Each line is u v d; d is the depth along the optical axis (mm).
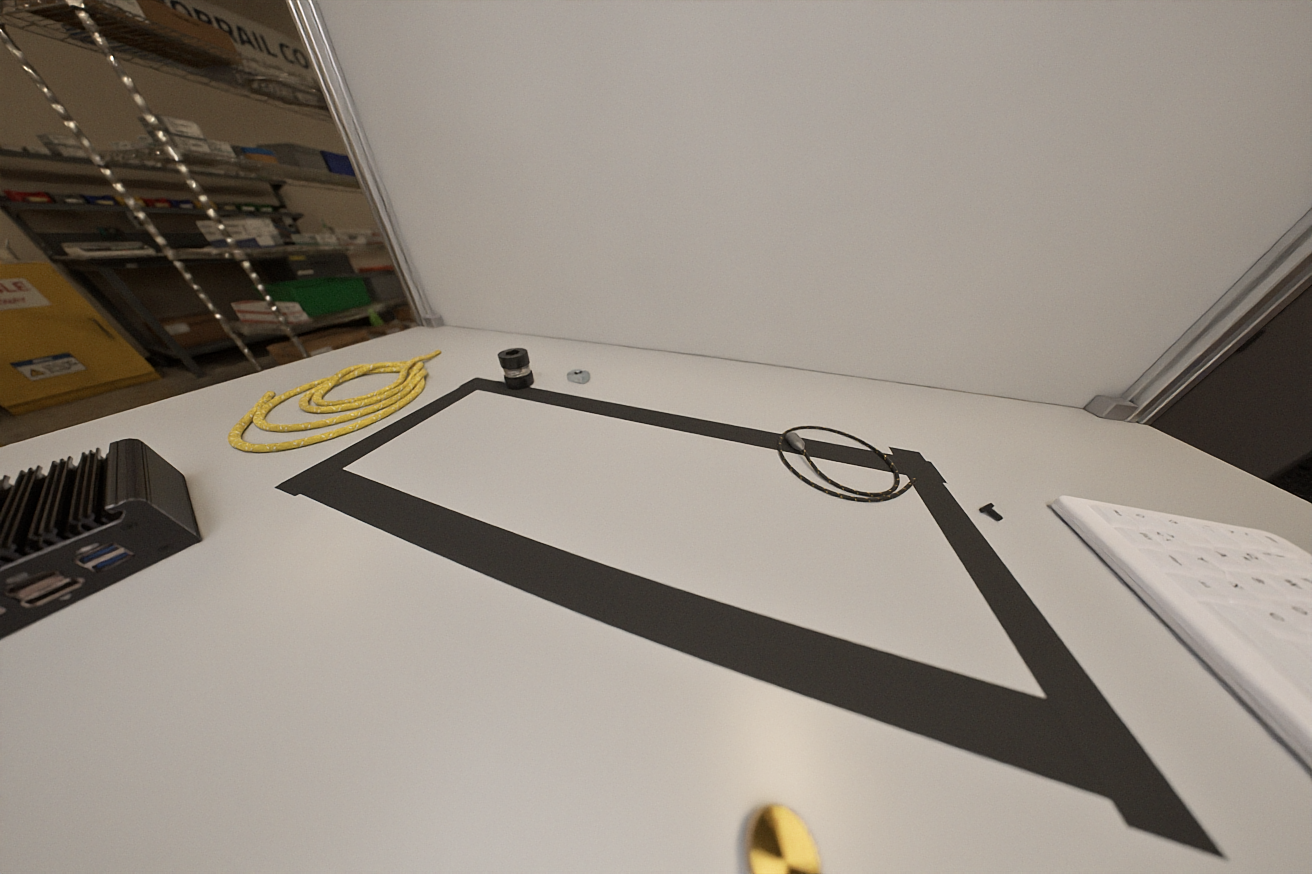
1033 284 351
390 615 160
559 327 595
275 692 129
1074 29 248
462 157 470
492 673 141
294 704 126
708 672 144
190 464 257
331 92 443
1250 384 630
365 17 399
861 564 196
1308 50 217
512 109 414
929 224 352
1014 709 131
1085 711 130
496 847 97
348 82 454
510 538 207
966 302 382
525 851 97
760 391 421
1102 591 179
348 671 138
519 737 122
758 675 143
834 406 388
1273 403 596
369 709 126
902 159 329
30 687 123
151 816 97
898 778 113
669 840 100
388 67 427
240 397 368
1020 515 233
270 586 170
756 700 135
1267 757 115
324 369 452
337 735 119
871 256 387
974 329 395
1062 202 307
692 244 445
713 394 409
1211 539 189
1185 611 156
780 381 452
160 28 905
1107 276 326
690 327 516
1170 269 307
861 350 454
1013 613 168
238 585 169
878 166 339
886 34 283
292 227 2720
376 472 259
